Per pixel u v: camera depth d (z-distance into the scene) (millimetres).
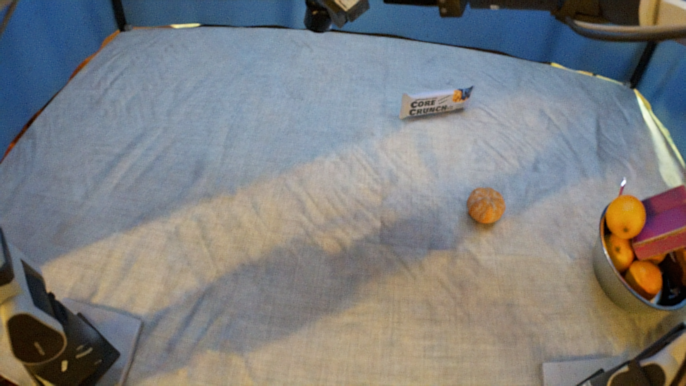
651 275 433
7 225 503
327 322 454
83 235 509
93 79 797
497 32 925
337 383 403
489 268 514
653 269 437
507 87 838
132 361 395
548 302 477
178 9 947
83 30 820
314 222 556
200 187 588
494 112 765
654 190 640
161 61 847
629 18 246
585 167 670
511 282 499
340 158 646
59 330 280
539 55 936
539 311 468
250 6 934
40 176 582
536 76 891
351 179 616
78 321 348
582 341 434
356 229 551
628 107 849
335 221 559
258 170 619
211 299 464
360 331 448
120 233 518
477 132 715
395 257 522
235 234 534
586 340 435
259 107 730
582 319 457
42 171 591
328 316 460
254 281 486
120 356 386
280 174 615
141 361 397
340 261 514
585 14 300
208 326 439
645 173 673
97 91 762
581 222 576
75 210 539
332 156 648
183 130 678
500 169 650
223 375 399
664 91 792
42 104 723
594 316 459
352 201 585
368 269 508
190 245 516
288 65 839
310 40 926
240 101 742
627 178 658
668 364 224
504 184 626
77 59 836
